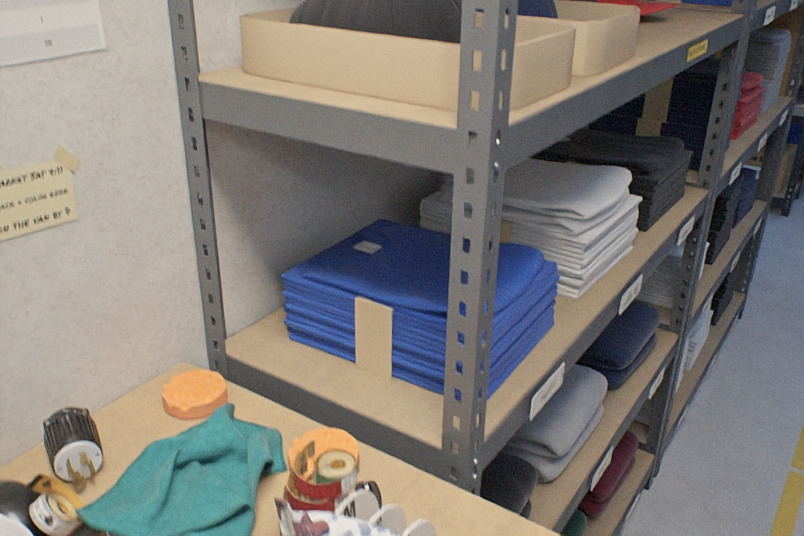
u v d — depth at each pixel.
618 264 1.400
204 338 1.116
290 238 1.225
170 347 1.063
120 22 0.866
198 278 1.074
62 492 0.803
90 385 0.962
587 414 1.477
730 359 2.777
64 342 0.913
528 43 0.794
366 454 0.904
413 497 0.839
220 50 1.001
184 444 0.891
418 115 0.787
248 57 0.956
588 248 1.247
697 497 2.120
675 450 2.303
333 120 0.828
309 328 1.100
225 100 0.913
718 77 1.689
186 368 1.065
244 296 1.167
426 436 0.936
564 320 1.206
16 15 0.764
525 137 0.799
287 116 0.865
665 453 2.290
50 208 0.850
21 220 0.825
